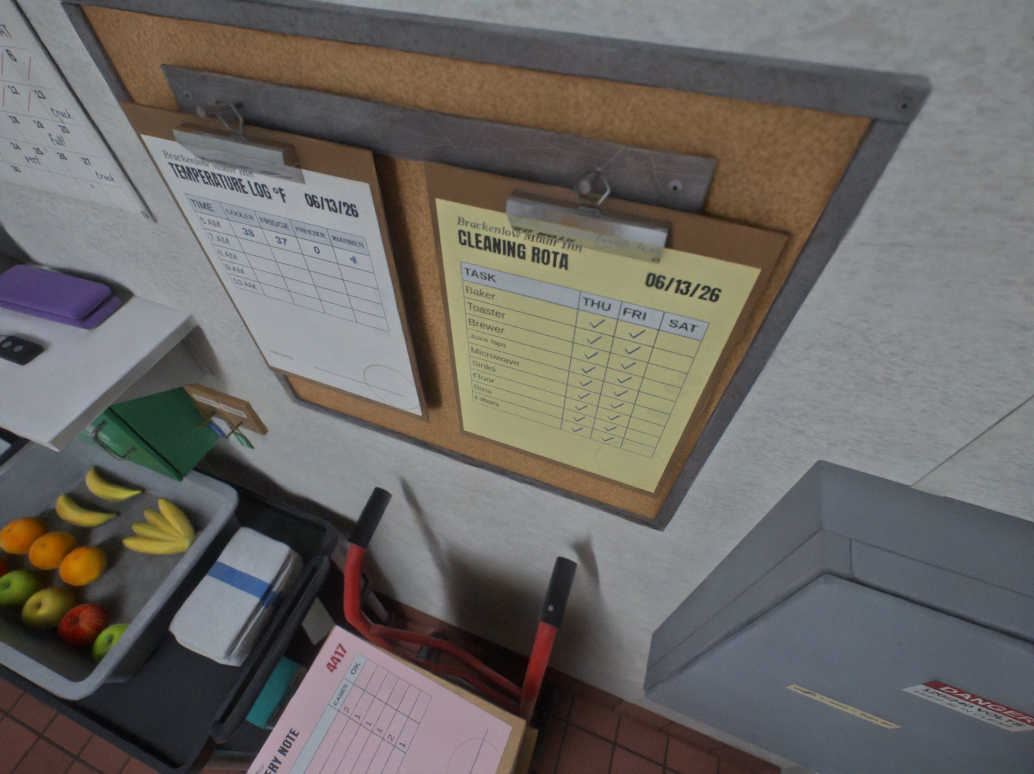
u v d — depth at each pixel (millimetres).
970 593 359
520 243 337
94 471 1129
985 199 250
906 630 374
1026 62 209
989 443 352
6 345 608
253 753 1099
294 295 481
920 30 214
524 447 530
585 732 1555
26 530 1007
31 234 666
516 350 419
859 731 582
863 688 485
